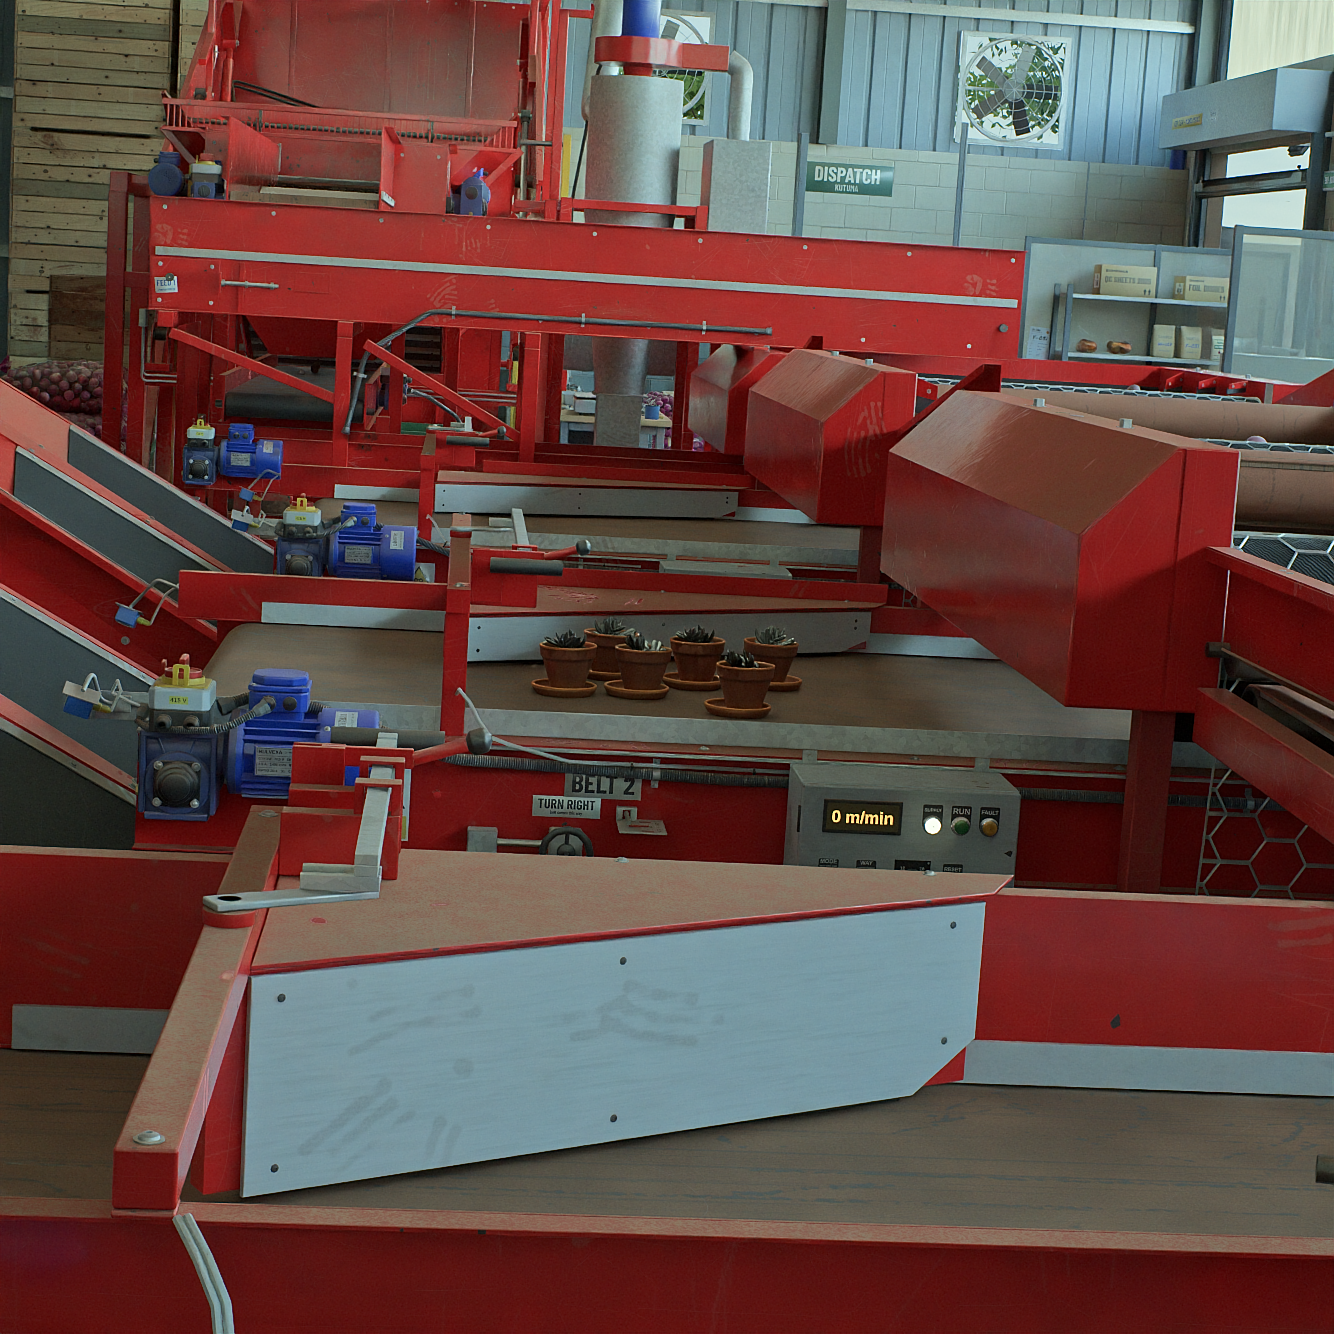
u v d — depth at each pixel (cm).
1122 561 415.3
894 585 746.8
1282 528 607.1
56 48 2012.5
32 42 2010.5
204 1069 176.3
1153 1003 265.1
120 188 1320.1
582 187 2228.6
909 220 2253.9
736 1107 244.3
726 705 483.2
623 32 1160.2
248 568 912.8
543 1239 165.6
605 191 1156.8
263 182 1235.4
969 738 449.7
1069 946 263.5
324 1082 219.7
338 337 1009.4
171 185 1201.7
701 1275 166.7
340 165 1376.8
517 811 439.8
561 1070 232.8
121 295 1324.1
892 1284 167.8
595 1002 233.7
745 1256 166.8
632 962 235.2
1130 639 417.3
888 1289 167.9
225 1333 154.3
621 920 236.3
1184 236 2271.7
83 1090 245.9
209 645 728.0
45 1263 163.3
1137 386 1059.4
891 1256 167.5
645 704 488.1
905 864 423.0
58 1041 256.1
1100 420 488.2
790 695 509.6
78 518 792.8
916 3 2238.0
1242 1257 166.4
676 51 1155.0
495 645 522.3
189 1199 219.4
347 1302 165.2
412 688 489.9
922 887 256.9
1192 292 1699.6
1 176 2201.1
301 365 1538.4
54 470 802.2
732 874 257.4
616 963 234.3
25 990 255.9
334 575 736.3
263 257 1013.8
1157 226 2271.3
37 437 888.7
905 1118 252.8
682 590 572.0
